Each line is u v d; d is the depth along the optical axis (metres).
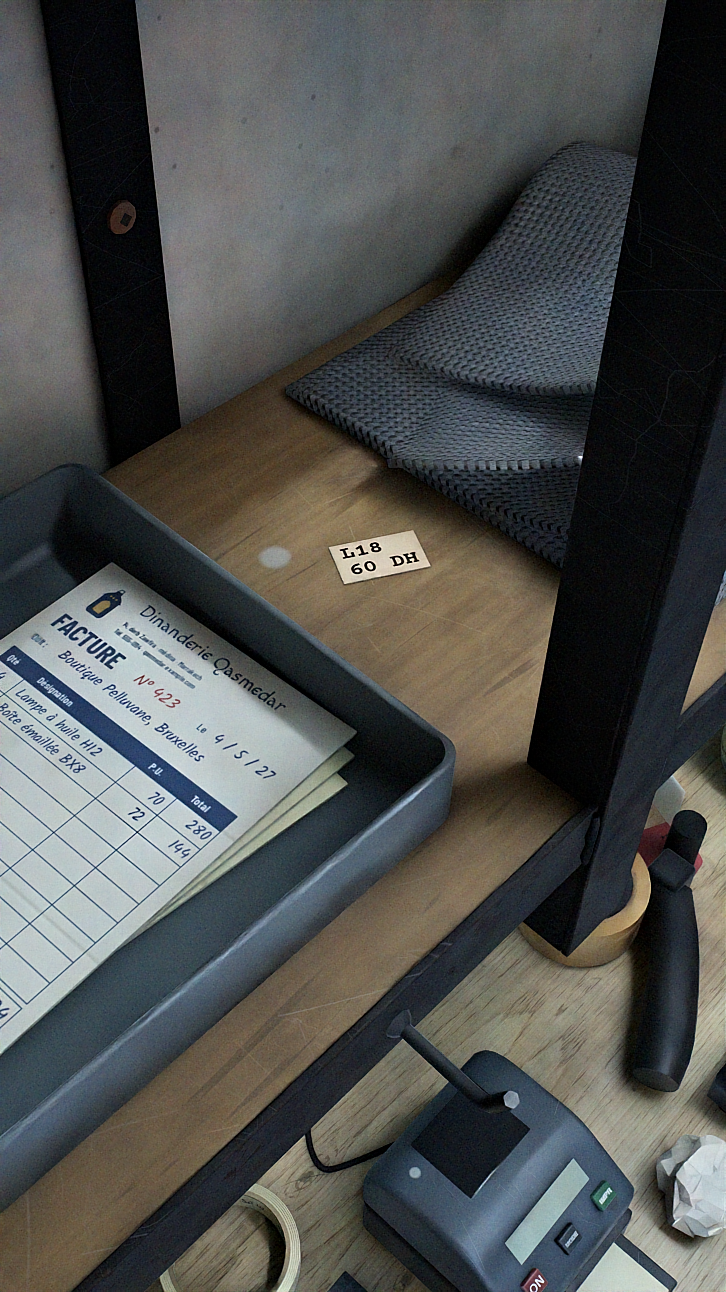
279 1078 0.322
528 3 0.510
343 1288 0.882
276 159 0.456
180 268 0.451
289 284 0.497
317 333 0.526
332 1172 0.941
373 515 0.456
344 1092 0.344
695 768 1.184
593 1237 0.831
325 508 0.458
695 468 0.278
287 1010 0.334
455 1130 0.842
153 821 0.362
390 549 0.444
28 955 0.335
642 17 0.572
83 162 0.391
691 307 0.256
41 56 0.368
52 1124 0.291
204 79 0.414
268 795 0.368
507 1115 0.849
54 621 0.411
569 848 0.375
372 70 0.467
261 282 0.485
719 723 0.425
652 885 1.060
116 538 0.434
